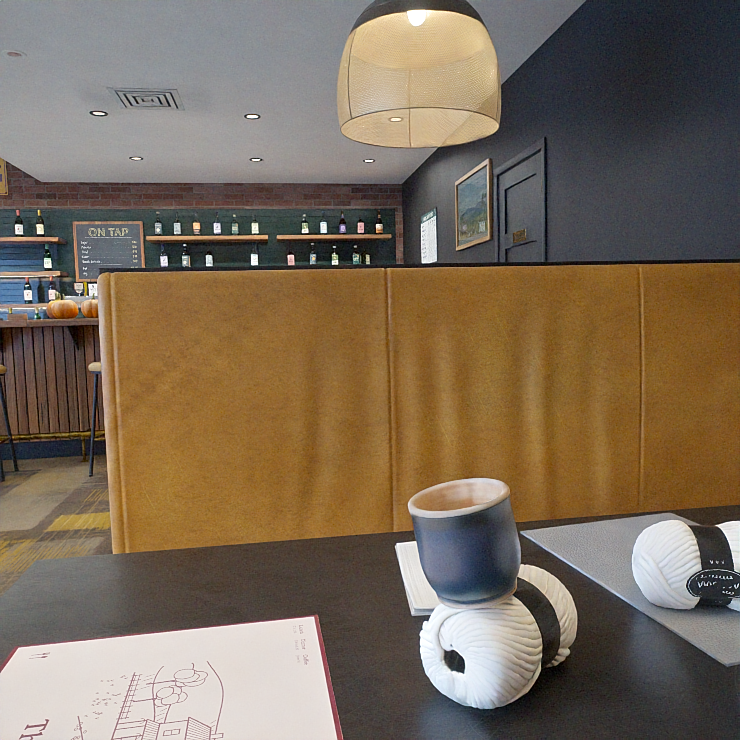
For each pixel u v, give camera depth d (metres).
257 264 7.373
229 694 0.551
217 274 1.399
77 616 0.707
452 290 1.474
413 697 0.542
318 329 1.430
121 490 1.389
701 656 0.593
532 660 0.520
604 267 1.537
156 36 3.563
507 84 4.357
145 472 1.393
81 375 5.127
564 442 1.535
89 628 0.679
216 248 7.513
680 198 2.596
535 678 0.529
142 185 7.344
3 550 3.068
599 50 3.167
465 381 1.488
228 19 3.383
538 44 3.807
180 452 1.401
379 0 2.318
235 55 3.850
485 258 4.930
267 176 7.193
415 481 1.489
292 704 0.535
